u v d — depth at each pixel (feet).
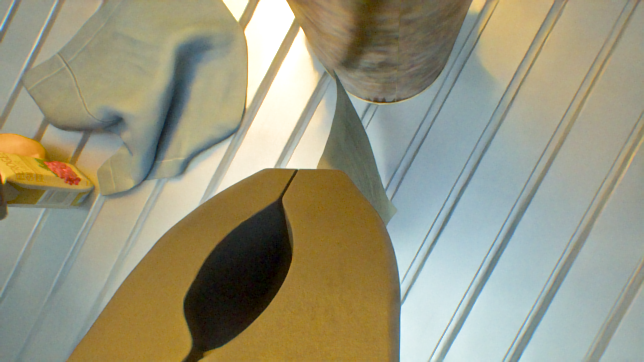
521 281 1.177
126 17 1.390
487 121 1.219
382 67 0.920
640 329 1.115
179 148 1.355
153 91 1.279
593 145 1.162
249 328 0.260
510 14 1.224
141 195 1.419
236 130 1.348
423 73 1.045
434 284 1.221
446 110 1.243
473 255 1.205
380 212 1.065
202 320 0.313
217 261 0.333
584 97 1.194
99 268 1.433
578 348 1.140
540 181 1.185
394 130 1.269
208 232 0.344
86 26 1.482
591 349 1.169
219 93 1.372
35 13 1.544
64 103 1.420
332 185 0.414
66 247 1.462
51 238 1.476
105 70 1.405
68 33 1.512
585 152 1.165
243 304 0.388
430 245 1.267
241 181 0.436
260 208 0.376
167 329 0.265
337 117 0.727
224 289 0.350
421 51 0.859
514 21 1.221
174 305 0.280
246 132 1.361
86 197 1.459
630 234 1.132
